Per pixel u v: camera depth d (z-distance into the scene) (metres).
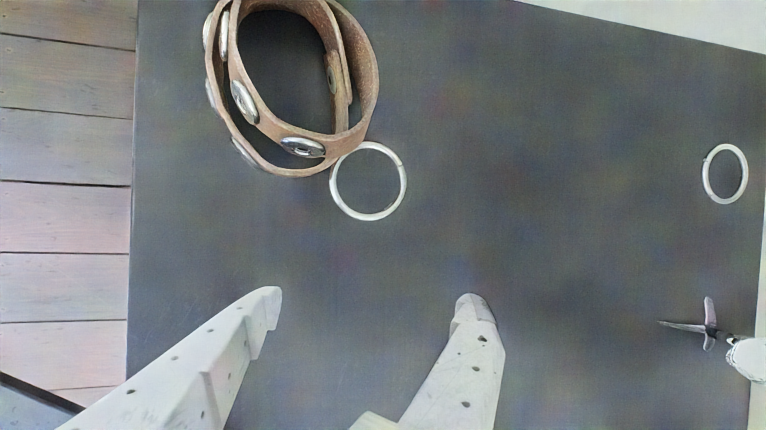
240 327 0.098
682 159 0.262
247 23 0.187
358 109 0.203
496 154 0.225
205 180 0.185
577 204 0.241
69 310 0.833
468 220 0.222
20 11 0.789
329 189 0.198
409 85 0.210
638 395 0.260
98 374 0.852
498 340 0.093
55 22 0.805
